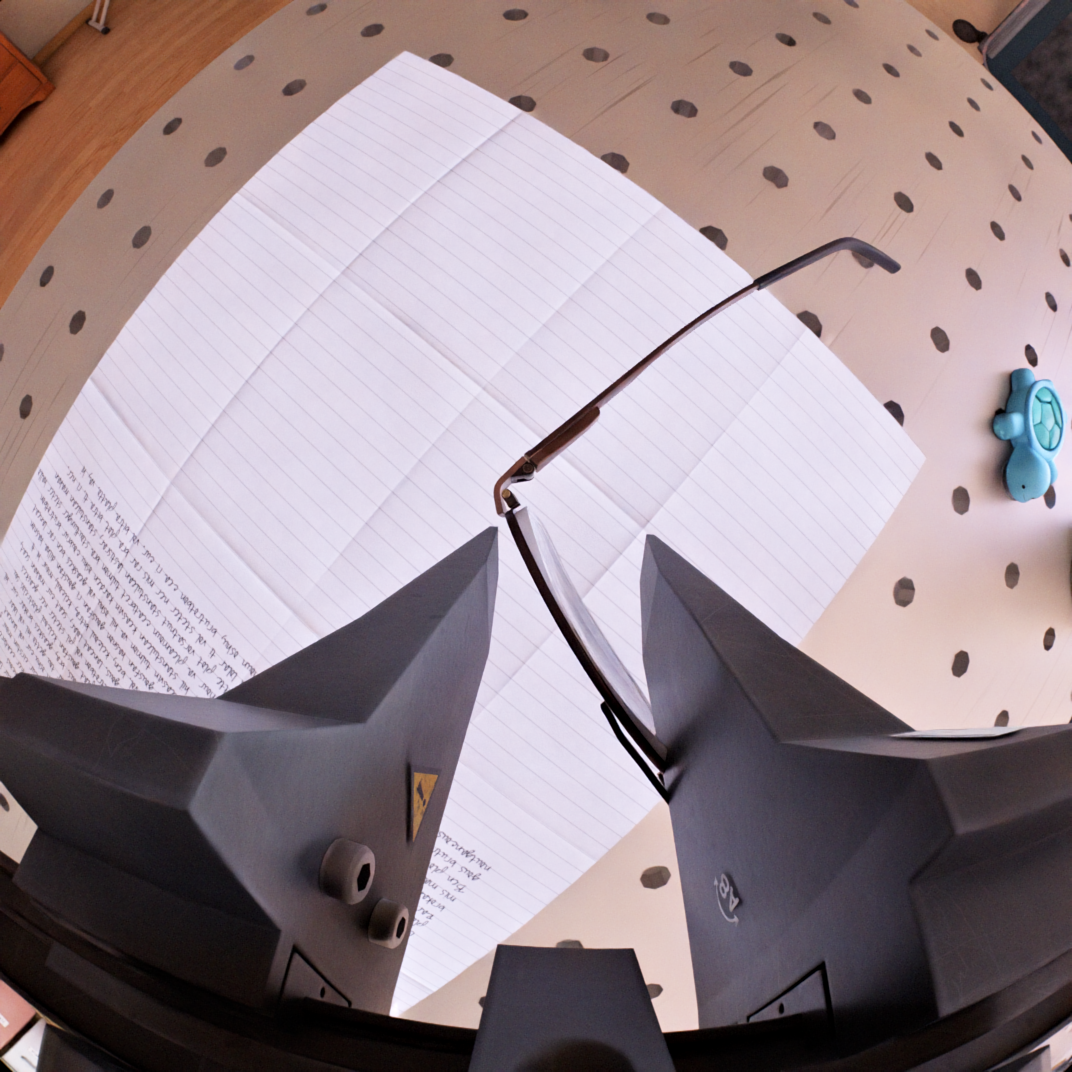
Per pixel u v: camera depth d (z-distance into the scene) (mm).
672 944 205
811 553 207
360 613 204
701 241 207
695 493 206
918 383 208
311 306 204
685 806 74
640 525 206
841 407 207
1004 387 209
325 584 204
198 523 203
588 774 205
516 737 205
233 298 204
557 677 205
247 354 204
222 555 203
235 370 203
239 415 203
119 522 202
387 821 58
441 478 205
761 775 52
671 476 206
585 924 205
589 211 206
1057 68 336
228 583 203
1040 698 209
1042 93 405
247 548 203
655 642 90
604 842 205
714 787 64
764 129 208
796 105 208
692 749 72
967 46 528
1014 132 212
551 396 205
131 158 203
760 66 208
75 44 1068
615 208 206
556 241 206
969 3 425
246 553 203
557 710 205
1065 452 210
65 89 1069
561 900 205
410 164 205
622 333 206
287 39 205
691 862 69
